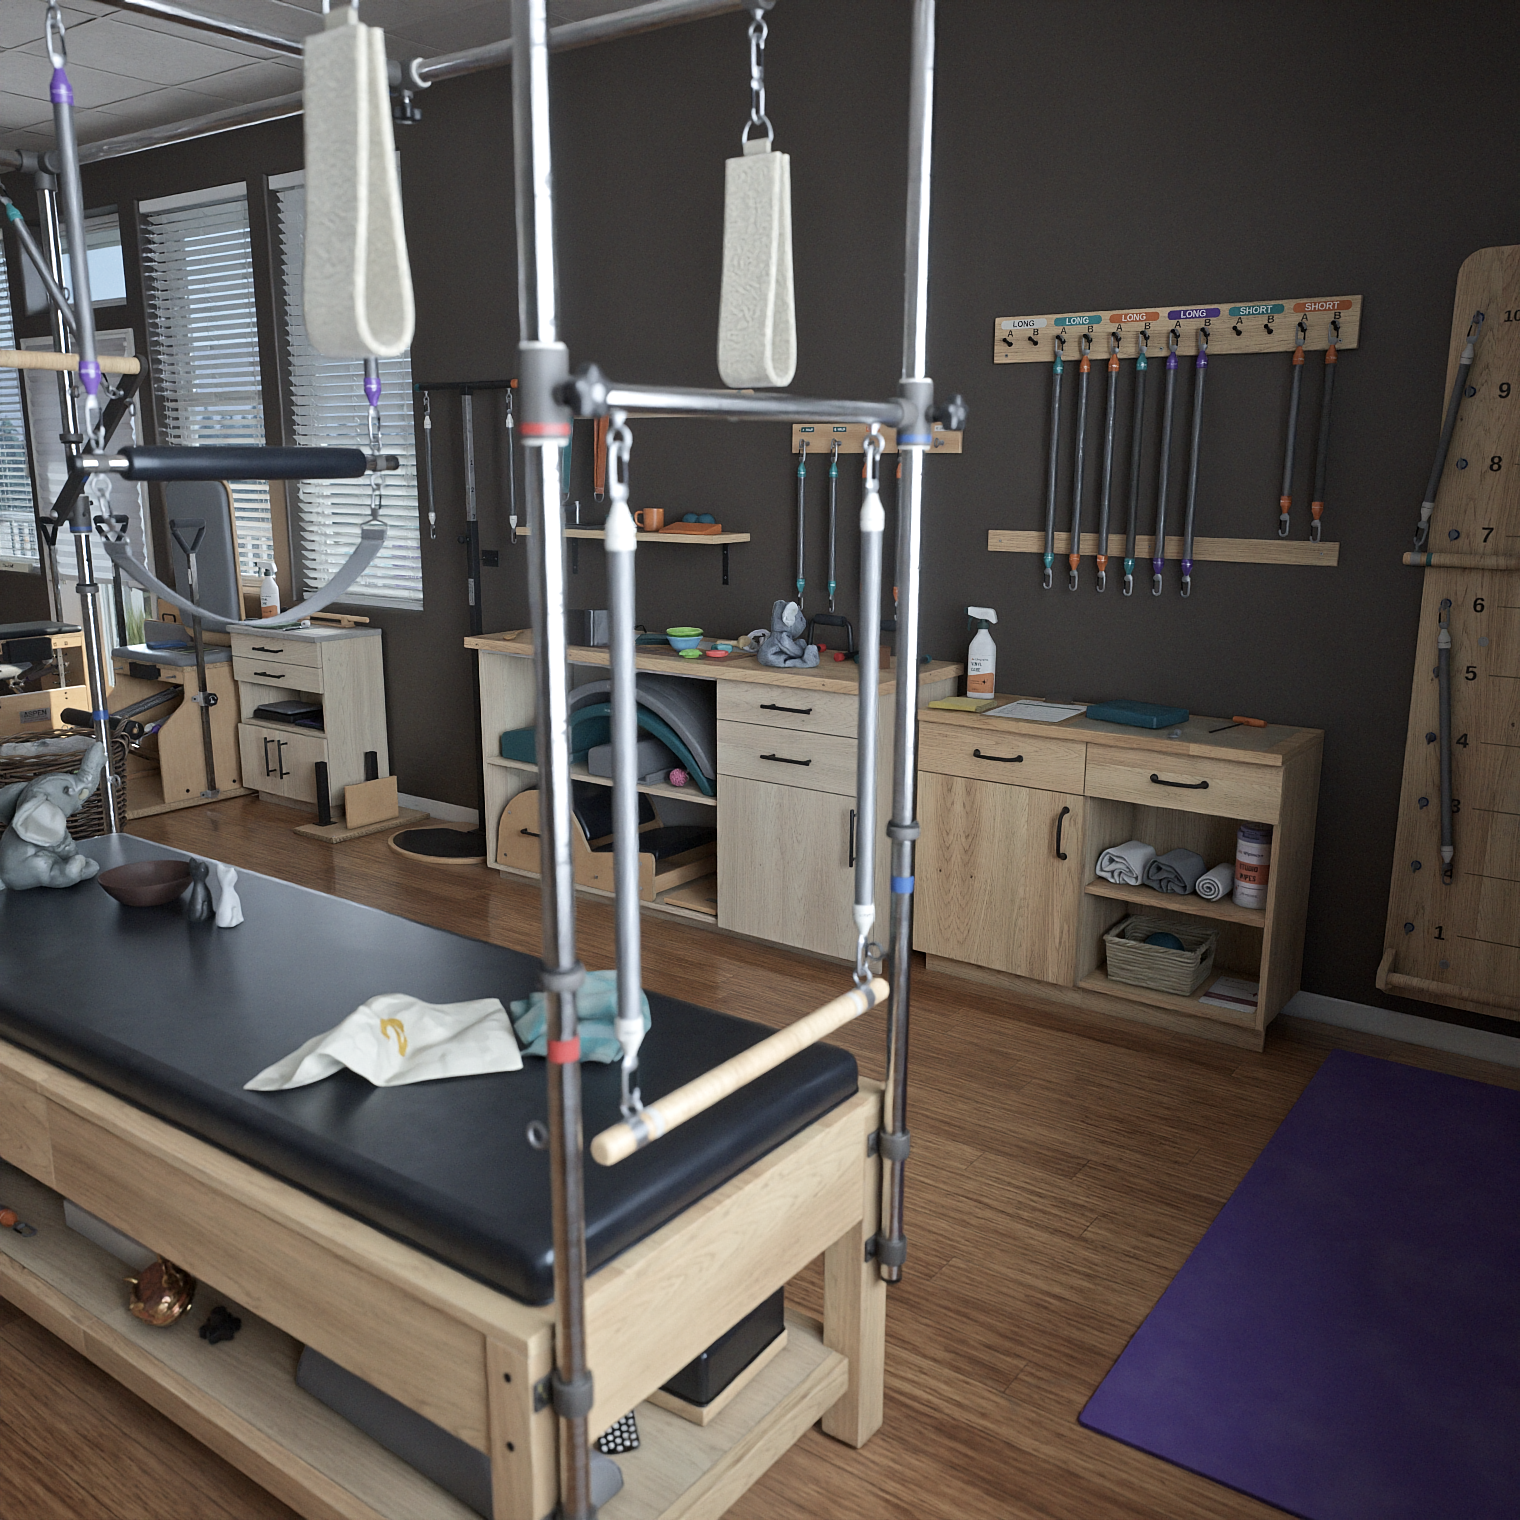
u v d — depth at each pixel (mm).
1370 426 3358
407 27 4544
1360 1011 3612
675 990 3885
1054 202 3726
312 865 5064
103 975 2242
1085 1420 2138
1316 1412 2157
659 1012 2098
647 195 4532
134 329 6433
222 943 2391
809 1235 1870
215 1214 1781
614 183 4604
